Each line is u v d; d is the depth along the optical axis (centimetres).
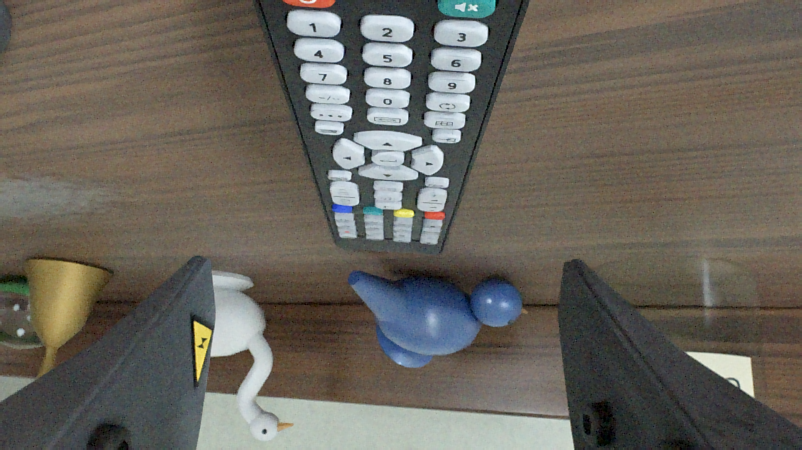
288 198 27.8
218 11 14.7
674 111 17.6
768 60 14.9
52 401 6.7
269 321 57.2
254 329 44.7
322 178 19.0
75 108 20.5
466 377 48.7
